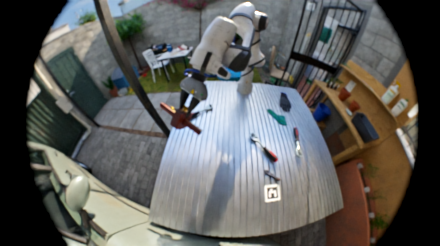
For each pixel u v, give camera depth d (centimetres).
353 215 32.9
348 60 67.7
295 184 46.8
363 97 55.9
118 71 212.2
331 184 42.1
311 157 56.1
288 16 174.6
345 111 66.7
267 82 226.8
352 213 35.1
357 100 64.9
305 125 73.5
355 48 51.0
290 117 78.9
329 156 54.7
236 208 41.9
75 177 14.2
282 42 241.9
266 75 271.9
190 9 192.8
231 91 99.0
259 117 78.5
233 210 42.0
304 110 84.8
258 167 55.3
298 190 44.4
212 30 21.2
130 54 265.8
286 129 71.3
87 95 143.7
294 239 59.6
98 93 179.2
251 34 32.3
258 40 55.7
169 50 202.4
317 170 50.5
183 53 194.2
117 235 15.5
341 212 48.2
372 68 37.0
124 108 191.1
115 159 115.9
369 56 35.9
